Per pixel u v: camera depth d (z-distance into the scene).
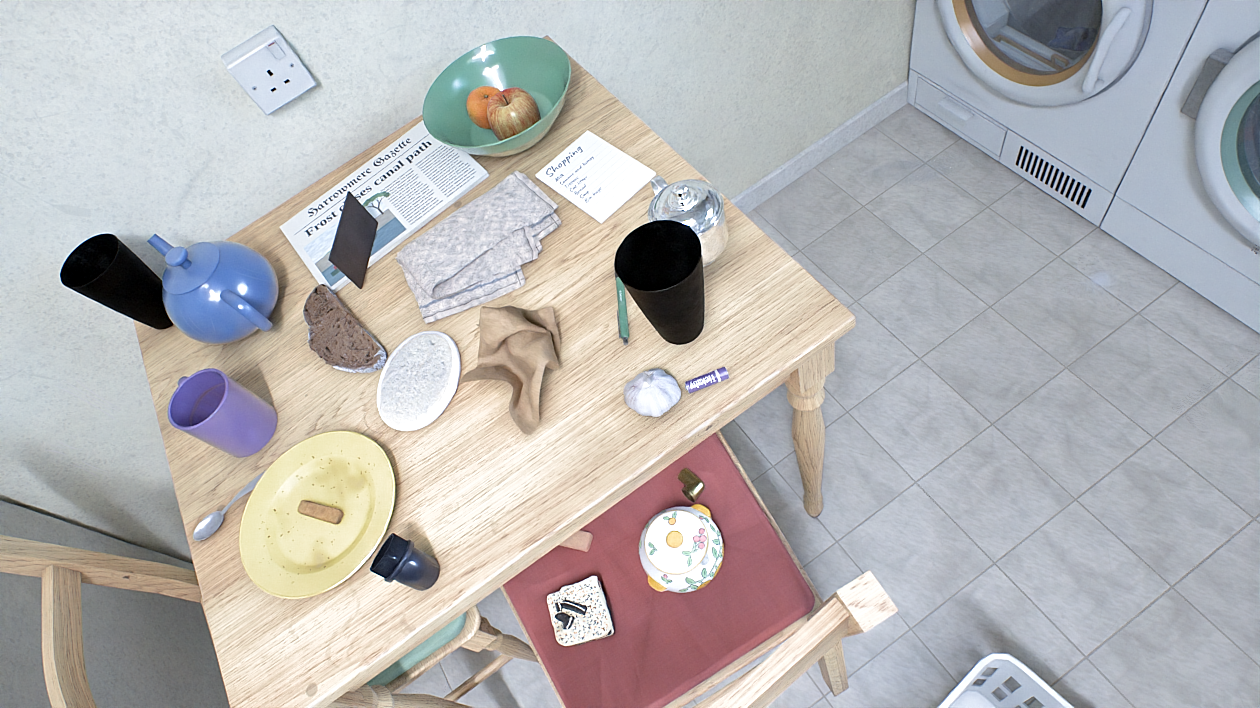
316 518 0.830
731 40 1.453
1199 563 1.245
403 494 0.832
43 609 0.946
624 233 0.945
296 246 1.078
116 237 0.970
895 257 1.691
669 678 0.935
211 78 0.992
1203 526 1.271
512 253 0.946
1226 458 1.315
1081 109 1.437
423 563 0.745
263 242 1.112
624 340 0.854
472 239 0.961
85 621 1.240
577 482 0.787
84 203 1.011
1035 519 1.343
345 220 0.984
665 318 0.765
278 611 0.797
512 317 0.839
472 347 0.913
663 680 0.935
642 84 1.407
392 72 1.124
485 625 1.129
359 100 1.126
